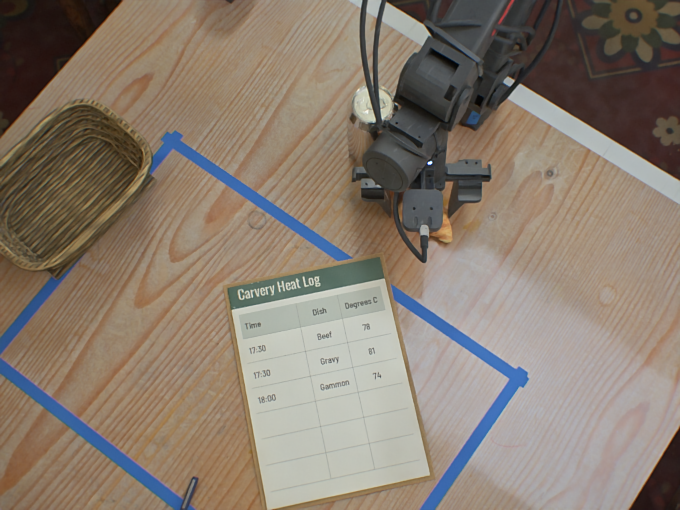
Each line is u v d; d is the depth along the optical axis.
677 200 1.220
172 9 1.314
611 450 1.124
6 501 1.118
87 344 1.173
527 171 1.232
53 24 2.251
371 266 1.192
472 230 1.209
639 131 2.142
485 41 0.941
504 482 1.115
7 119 2.178
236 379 1.157
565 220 1.211
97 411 1.148
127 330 1.177
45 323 1.182
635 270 1.190
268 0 1.316
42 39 2.239
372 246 1.205
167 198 1.229
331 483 1.112
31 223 1.215
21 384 1.159
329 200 1.225
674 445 1.932
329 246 1.206
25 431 1.142
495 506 1.107
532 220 1.212
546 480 1.114
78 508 1.114
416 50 1.288
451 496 1.111
